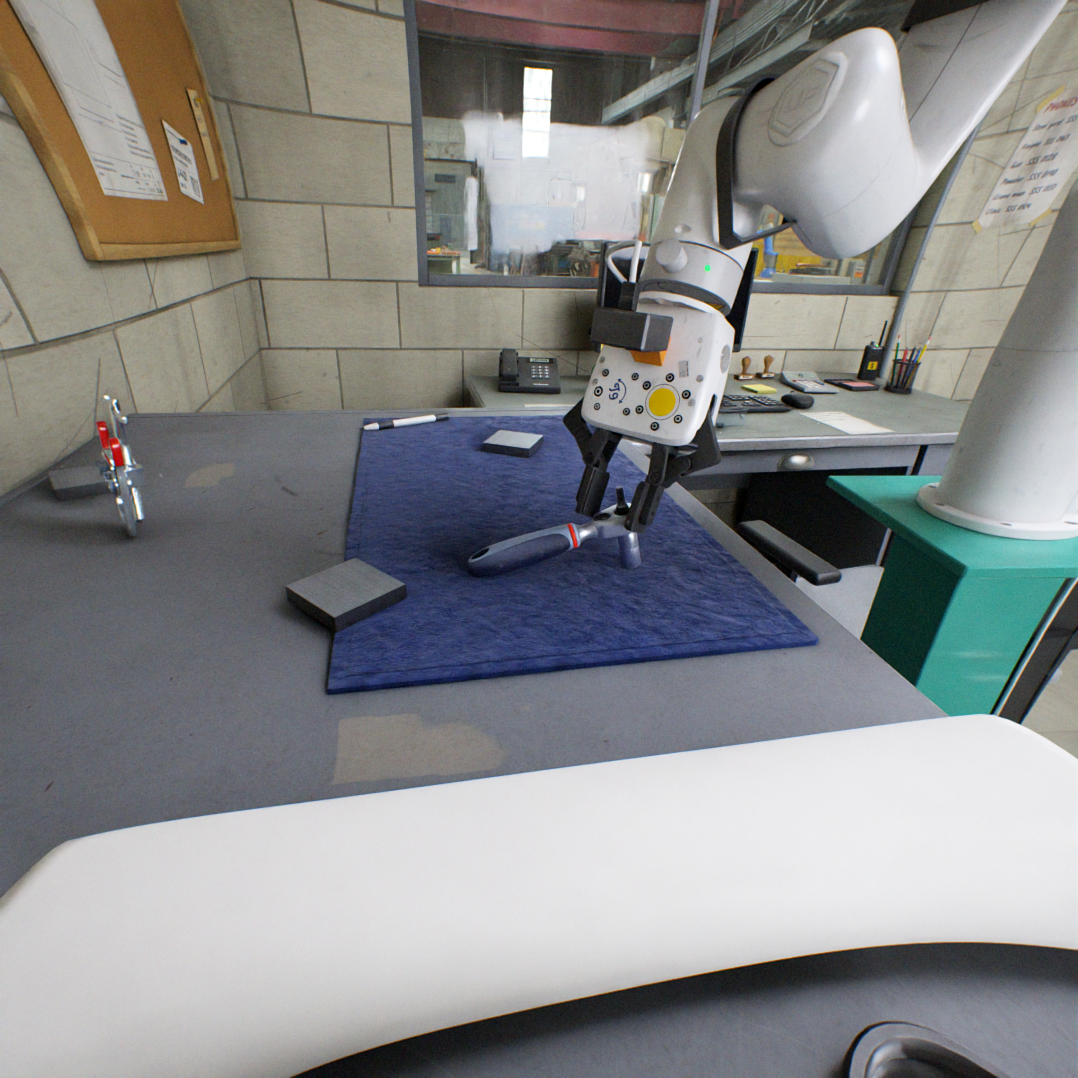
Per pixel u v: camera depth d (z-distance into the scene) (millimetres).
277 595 484
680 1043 226
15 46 832
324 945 204
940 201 2122
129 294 974
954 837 252
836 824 250
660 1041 226
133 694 377
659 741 358
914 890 240
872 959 256
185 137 1319
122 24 1147
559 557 547
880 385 2120
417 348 2010
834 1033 234
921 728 303
